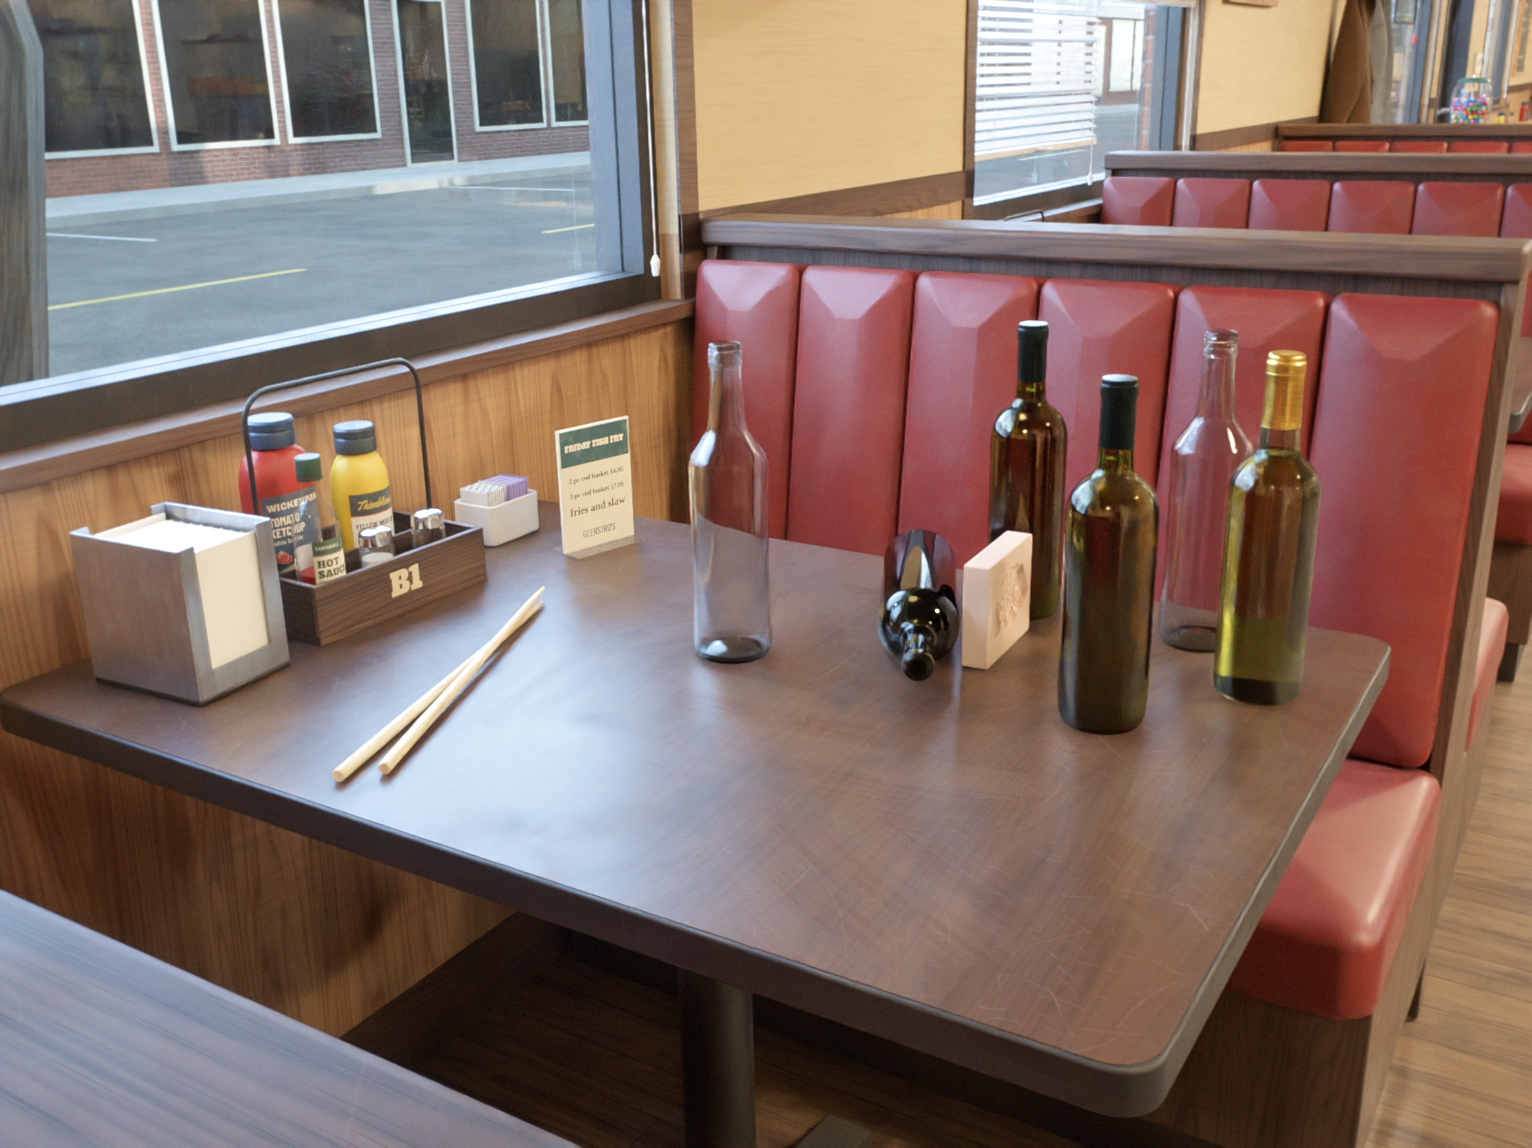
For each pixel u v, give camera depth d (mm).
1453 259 1733
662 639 1456
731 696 1319
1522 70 11611
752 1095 1529
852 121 2656
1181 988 887
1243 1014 1622
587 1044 2050
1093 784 1142
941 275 2035
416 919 1974
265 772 1193
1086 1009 869
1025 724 1249
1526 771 2772
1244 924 965
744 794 1139
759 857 1046
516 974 2172
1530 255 1731
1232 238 1863
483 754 1216
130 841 1566
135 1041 340
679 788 1151
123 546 1304
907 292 2065
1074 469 1958
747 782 1158
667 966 2141
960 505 2053
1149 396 1903
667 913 979
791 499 2214
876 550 2144
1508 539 3020
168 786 1238
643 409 2241
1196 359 1858
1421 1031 2037
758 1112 1908
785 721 1265
